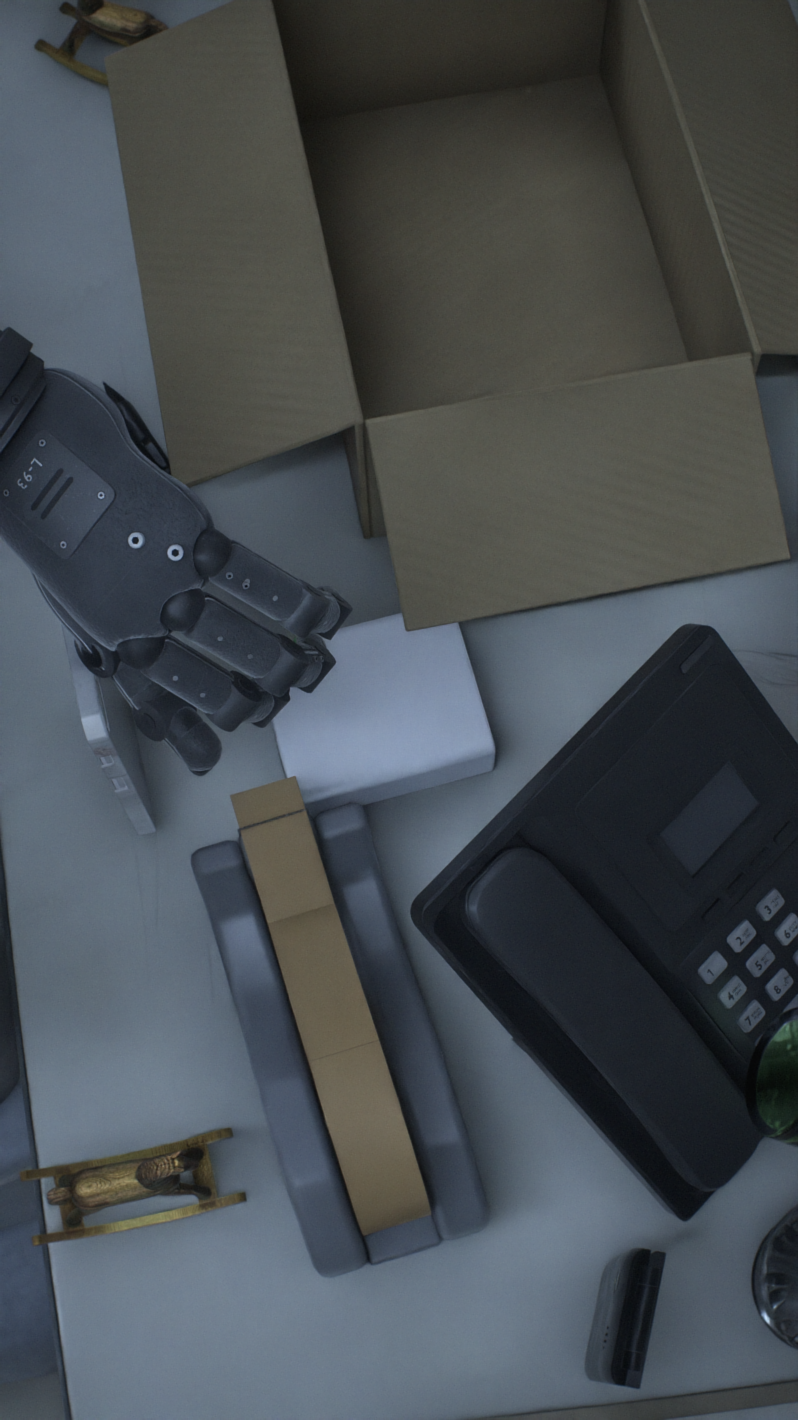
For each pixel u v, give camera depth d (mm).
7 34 1073
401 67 1008
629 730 796
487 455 850
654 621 945
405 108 1040
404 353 987
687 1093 807
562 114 1038
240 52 920
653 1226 848
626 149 1022
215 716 742
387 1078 753
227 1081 872
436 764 886
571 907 778
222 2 1077
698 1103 811
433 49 998
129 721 902
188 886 903
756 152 904
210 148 911
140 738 928
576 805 789
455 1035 878
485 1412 821
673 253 967
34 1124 866
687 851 818
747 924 829
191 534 705
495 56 1014
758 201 891
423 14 968
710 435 856
